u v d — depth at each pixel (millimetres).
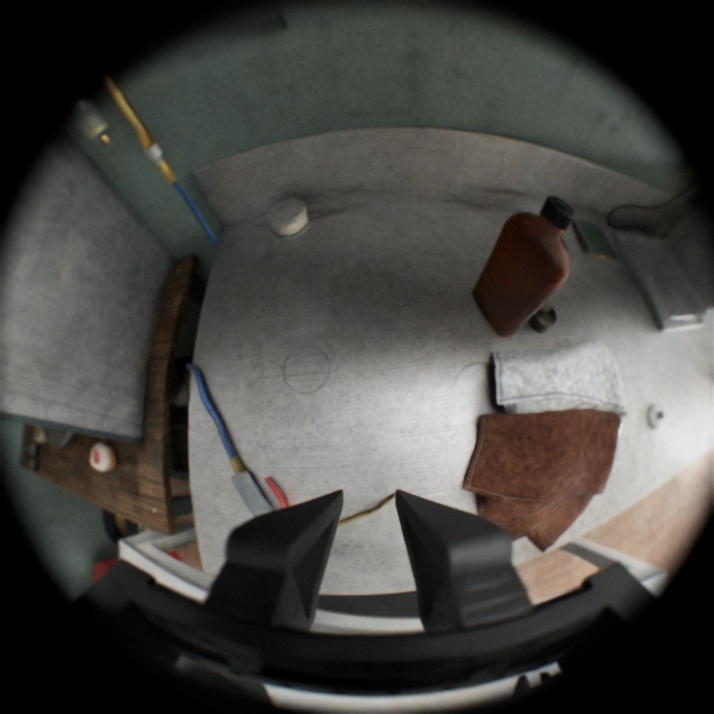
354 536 270
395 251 406
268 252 429
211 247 541
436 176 409
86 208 227
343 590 241
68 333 227
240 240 450
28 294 150
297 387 341
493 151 334
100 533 639
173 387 909
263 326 377
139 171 278
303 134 320
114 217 301
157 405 409
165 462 378
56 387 198
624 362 307
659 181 263
